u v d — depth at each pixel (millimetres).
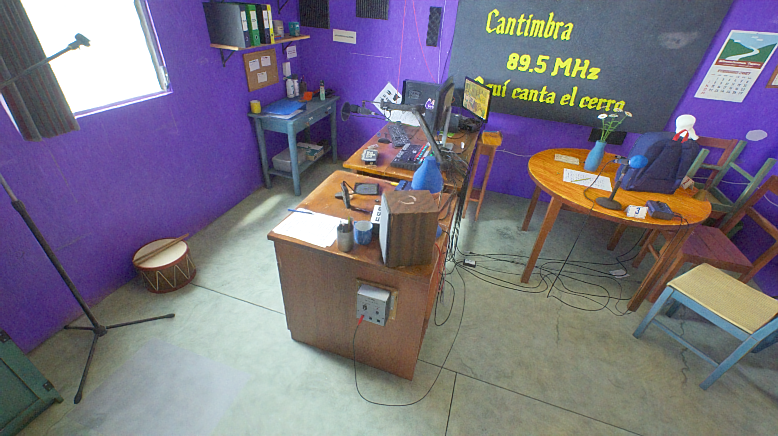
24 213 1368
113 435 1501
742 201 2460
